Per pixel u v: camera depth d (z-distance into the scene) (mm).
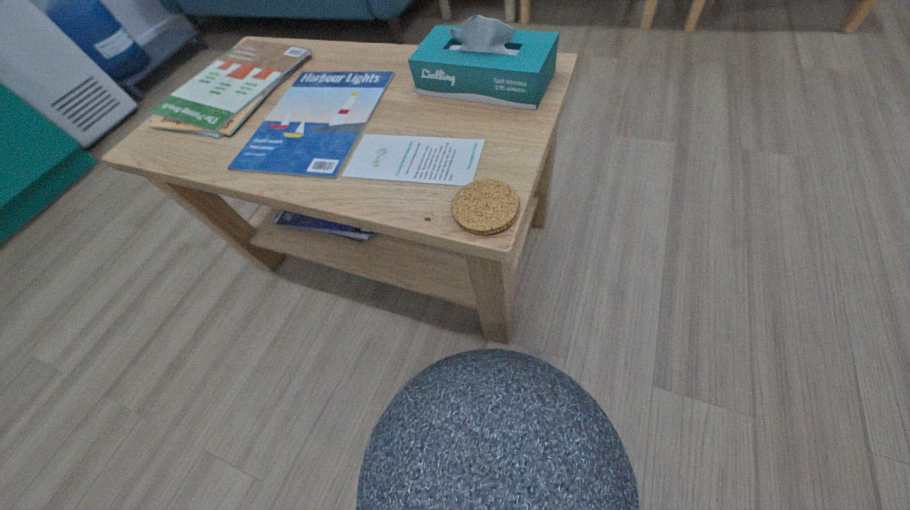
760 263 848
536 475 411
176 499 750
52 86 1392
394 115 620
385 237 873
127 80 1678
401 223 485
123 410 875
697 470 653
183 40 1839
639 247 916
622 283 870
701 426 688
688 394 721
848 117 1050
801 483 622
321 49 791
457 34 578
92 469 809
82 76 1464
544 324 842
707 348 763
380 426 529
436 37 618
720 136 1080
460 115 594
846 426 657
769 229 892
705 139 1082
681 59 1308
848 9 1328
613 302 847
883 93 1081
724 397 709
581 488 409
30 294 1133
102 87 1529
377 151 572
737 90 1178
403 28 1748
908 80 1095
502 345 829
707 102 1168
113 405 886
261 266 1026
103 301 1074
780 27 1328
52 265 1191
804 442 653
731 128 1091
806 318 767
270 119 660
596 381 758
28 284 1158
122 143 697
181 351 942
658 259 890
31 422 893
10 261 1231
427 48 602
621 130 1154
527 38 575
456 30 574
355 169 556
